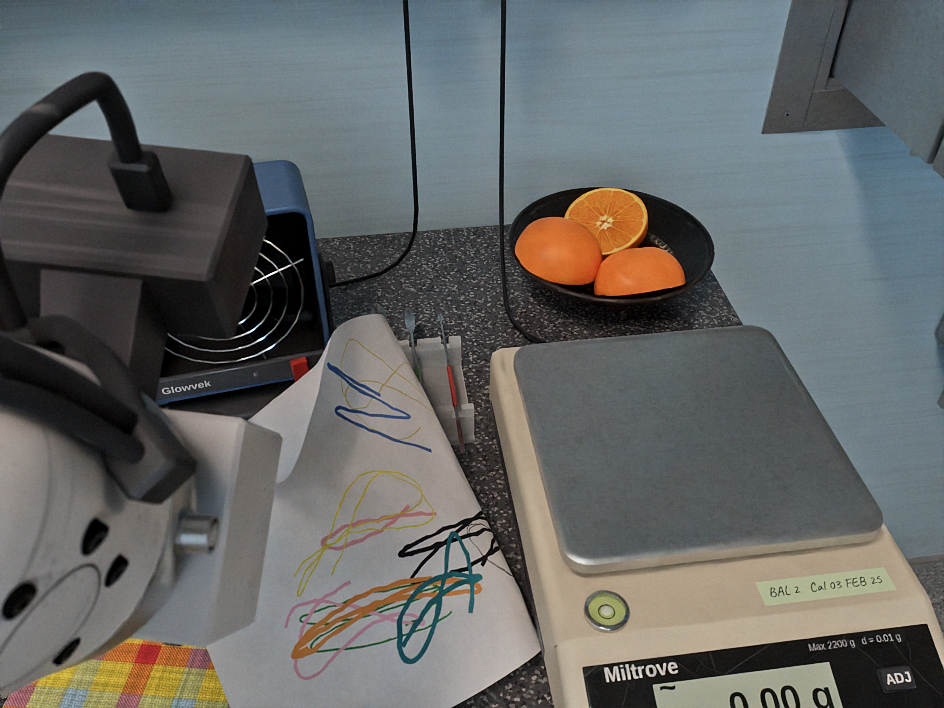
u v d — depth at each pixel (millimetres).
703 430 511
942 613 1423
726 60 784
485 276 765
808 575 453
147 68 721
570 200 781
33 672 168
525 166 828
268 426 415
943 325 1031
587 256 682
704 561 460
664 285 659
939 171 662
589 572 446
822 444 502
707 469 488
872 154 871
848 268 964
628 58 771
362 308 731
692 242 736
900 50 697
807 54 787
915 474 1230
